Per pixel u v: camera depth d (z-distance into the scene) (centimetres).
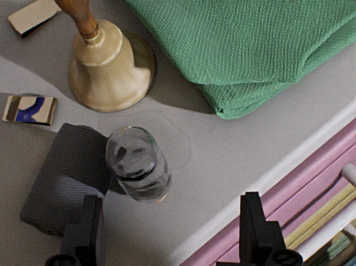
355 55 61.3
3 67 67.4
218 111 58.7
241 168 59.2
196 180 59.5
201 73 59.3
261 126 60.3
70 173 55.8
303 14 62.6
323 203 72.1
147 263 57.6
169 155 60.8
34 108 64.4
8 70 67.2
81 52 59.7
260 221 26.8
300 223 71.9
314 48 61.1
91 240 26.0
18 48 67.9
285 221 67.4
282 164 58.9
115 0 68.0
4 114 65.3
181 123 61.8
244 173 59.0
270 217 63.0
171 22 61.4
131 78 62.3
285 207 63.8
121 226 59.2
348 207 65.2
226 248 61.9
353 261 115.8
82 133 56.9
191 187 59.4
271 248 25.6
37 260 59.4
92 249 25.7
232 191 58.6
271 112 60.7
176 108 62.4
